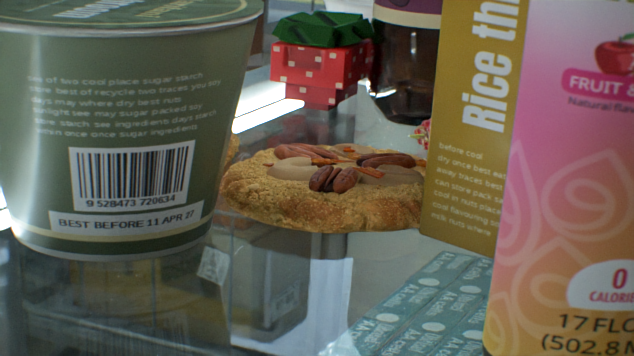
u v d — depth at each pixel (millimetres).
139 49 366
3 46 370
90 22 366
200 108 390
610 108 284
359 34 600
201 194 415
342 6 649
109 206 397
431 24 561
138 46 365
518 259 315
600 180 292
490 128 410
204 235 433
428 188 438
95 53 364
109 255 409
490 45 400
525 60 302
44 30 359
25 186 401
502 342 328
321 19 618
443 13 410
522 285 316
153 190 398
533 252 310
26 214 409
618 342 312
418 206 450
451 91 418
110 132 380
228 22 378
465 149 421
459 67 412
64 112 376
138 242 408
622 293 305
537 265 310
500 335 328
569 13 281
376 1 579
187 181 405
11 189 408
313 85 601
